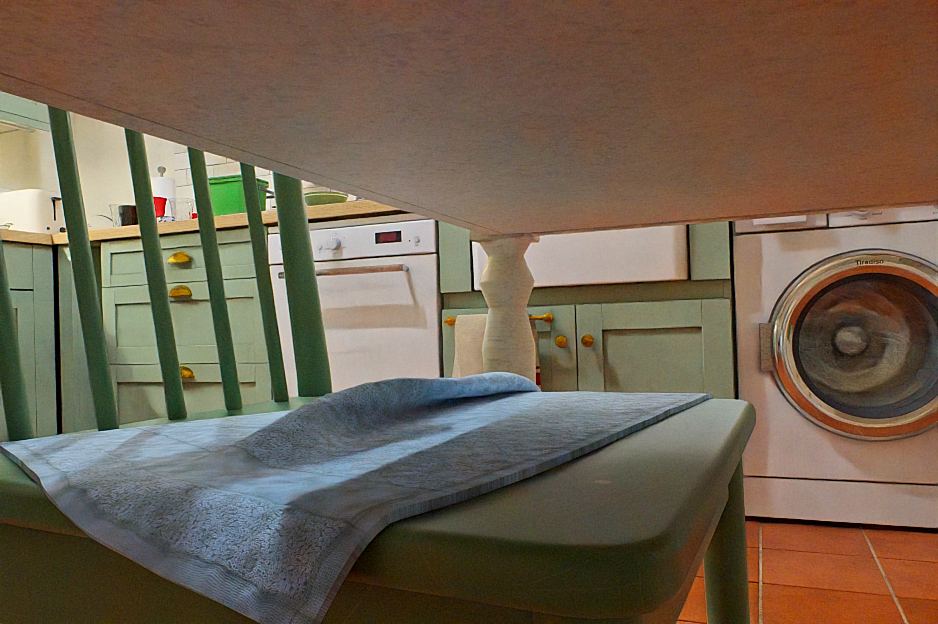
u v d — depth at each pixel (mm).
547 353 1992
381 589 263
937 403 1629
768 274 1804
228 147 380
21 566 350
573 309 1956
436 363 2103
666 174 487
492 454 349
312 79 281
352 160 418
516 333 790
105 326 2608
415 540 237
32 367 2622
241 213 2439
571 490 287
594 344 1935
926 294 1650
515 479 305
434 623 253
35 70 262
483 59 265
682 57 269
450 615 251
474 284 2058
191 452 382
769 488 1805
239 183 2693
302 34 238
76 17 220
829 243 1752
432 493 272
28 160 3278
